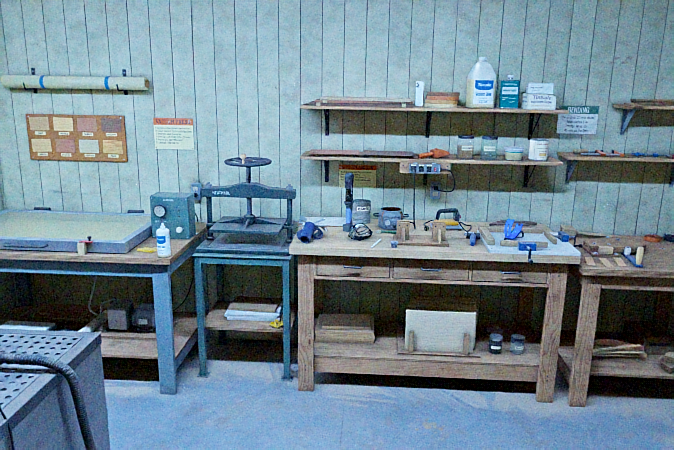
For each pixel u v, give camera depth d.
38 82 3.697
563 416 3.245
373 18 3.565
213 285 4.066
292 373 3.664
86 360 2.105
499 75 3.599
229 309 3.675
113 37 3.694
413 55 3.603
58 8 3.673
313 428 3.099
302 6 3.575
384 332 3.754
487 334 3.748
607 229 3.790
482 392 3.478
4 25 3.720
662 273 3.074
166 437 3.004
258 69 3.685
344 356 3.432
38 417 1.810
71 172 3.932
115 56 3.722
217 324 3.594
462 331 3.438
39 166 3.938
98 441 2.218
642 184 3.706
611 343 3.572
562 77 3.578
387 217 3.553
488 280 3.218
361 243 3.273
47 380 1.857
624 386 3.570
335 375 3.648
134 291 4.116
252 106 3.744
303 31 3.611
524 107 3.458
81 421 1.971
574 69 3.562
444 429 3.108
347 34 3.598
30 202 4.002
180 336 3.648
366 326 3.623
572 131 3.649
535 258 3.120
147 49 3.699
